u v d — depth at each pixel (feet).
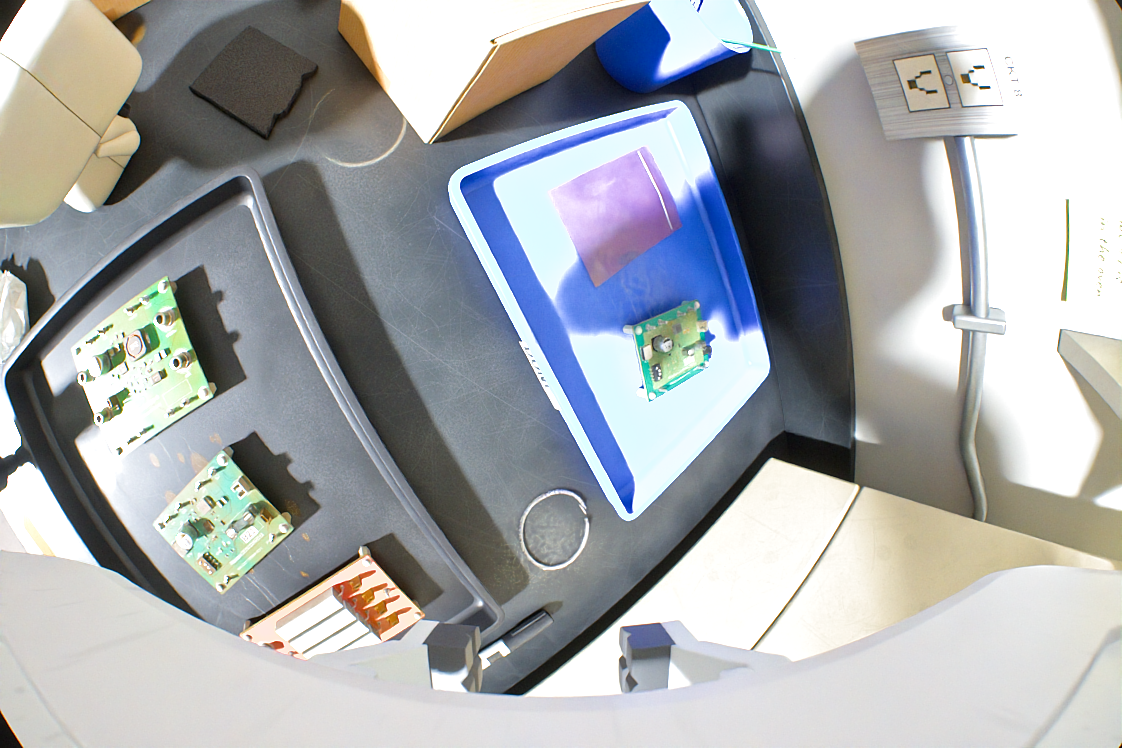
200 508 0.447
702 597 0.937
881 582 0.702
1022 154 0.380
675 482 1.121
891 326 0.939
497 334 0.775
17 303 0.186
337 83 0.519
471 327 0.745
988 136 0.436
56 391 0.285
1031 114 0.266
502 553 0.849
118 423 0.356
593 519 0.975
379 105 0.572
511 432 0.821
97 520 0.341
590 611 1.028
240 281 0.498
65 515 0.260
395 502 0.697
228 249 0.476
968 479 0.809
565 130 0.692
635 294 0.929
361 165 0.583
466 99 0.492
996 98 0.316
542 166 0.757
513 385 0.809
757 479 1.211
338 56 0.503
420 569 0.738
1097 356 0.323
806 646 0.680
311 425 0.599
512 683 0.922
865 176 0.779
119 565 0.354
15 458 0.198
